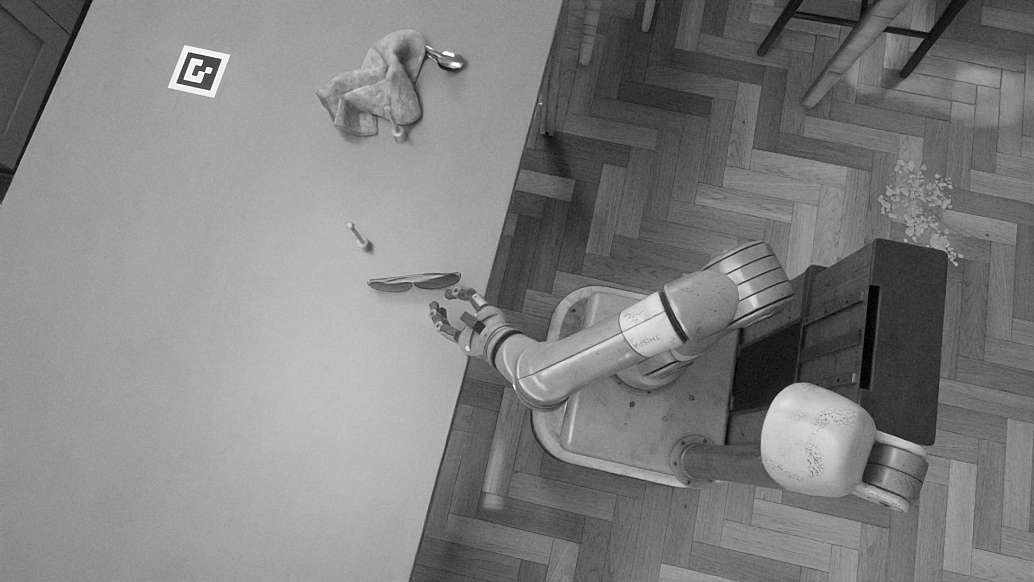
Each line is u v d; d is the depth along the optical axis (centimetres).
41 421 105.8
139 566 100.6
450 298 100.8
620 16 212.9
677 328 76.3
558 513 177.9
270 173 115.3
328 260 111.5
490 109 117.7
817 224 196.0
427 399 106.0
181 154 116.3
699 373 122.1
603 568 174.6
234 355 108.0
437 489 179.6
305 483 103.2
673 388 121.5
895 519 176.8
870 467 55.1
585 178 200.1
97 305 110.1
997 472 179.3
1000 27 210.7
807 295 95.9
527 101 118.0
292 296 110.2
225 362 107.7
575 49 210.3
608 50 210.1
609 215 197.3
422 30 121.5
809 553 175.0
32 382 107.3
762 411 104.6
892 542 175.4
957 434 181.7
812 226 195.9
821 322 90.2
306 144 116.5
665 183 199.5
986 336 188.0
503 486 179.7
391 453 104.1
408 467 103.6
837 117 204.0
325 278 110.8
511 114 117.5
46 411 106.2
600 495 178.9
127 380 107.2
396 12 122.5
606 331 79.2
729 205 197.7
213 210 113.8
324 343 108.3
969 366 186.0
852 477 52.9
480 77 119.2
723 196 198.4
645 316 77.3
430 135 116.7
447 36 121.2
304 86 119.1
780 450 54.4
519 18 121.9
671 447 119.1
